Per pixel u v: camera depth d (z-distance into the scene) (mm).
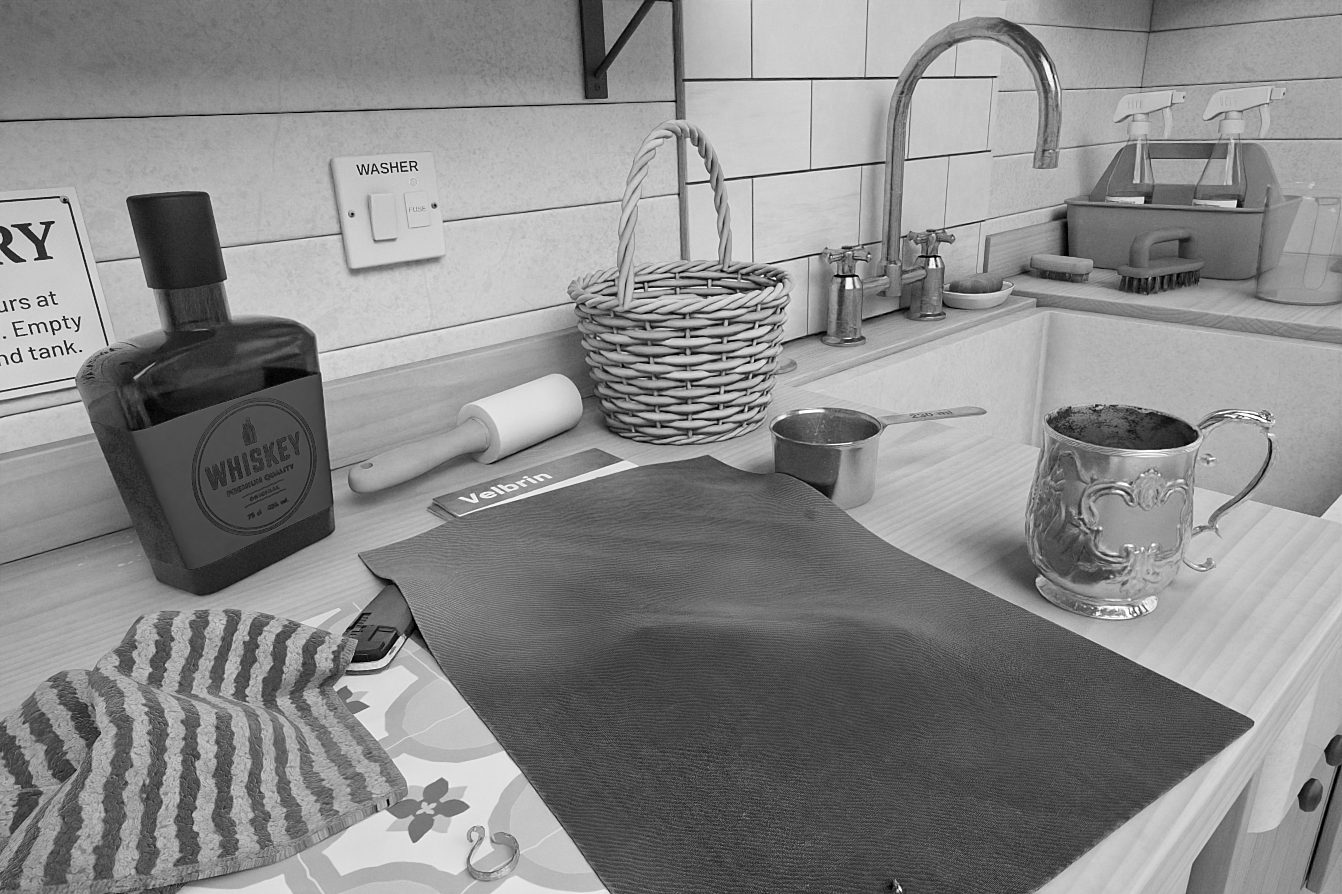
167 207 486
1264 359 1070
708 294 856
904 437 744
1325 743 754
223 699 385
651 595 499
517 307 831
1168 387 1161
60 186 576
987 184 1305
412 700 429
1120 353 1196
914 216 1200
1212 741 378
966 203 1280
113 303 611
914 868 315
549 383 761
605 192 867
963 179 1259
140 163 602
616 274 832
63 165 574
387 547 584
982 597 496
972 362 1149
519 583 522
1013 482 647
